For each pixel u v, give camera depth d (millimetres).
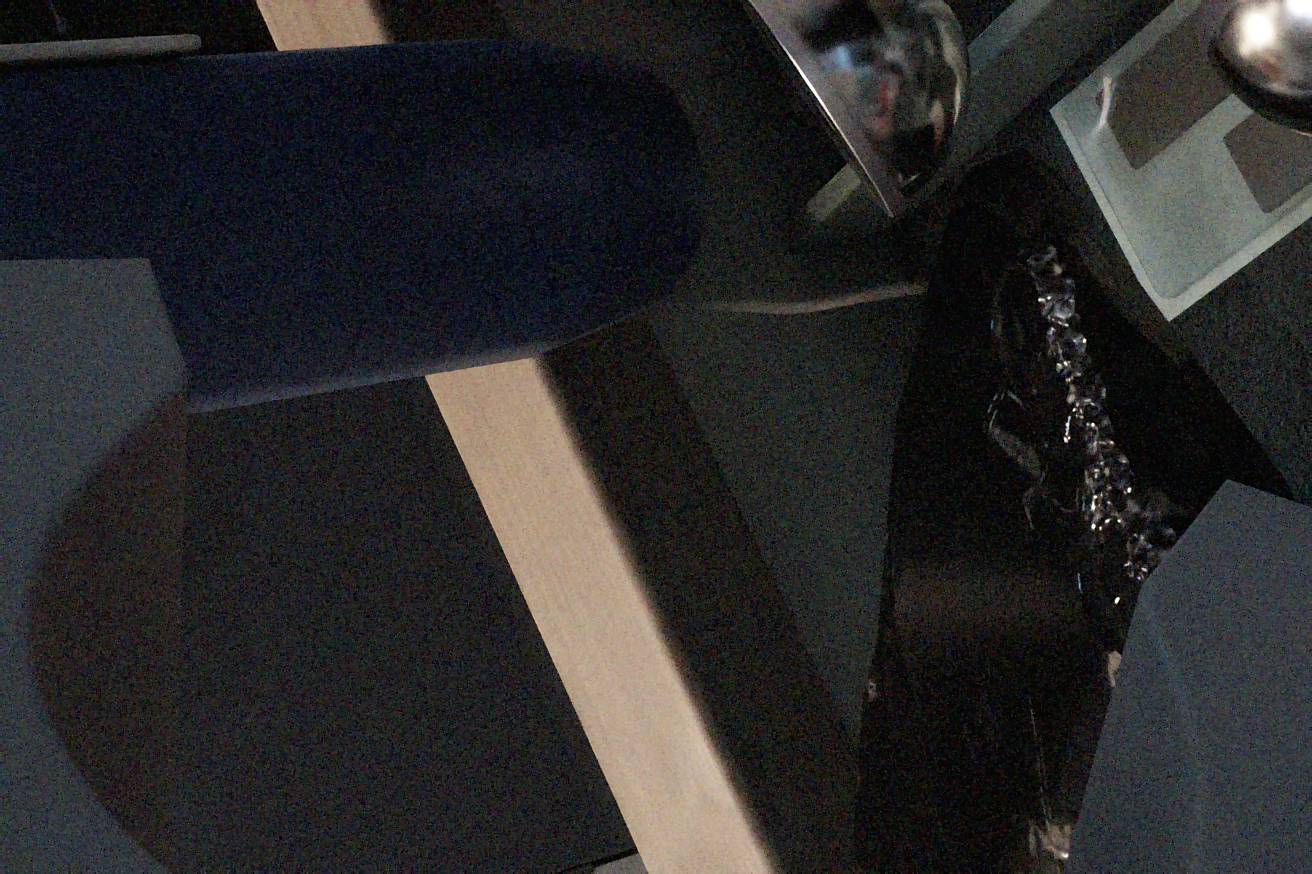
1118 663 346
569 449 477
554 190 405
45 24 2453
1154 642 130
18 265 159
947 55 376
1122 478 345
